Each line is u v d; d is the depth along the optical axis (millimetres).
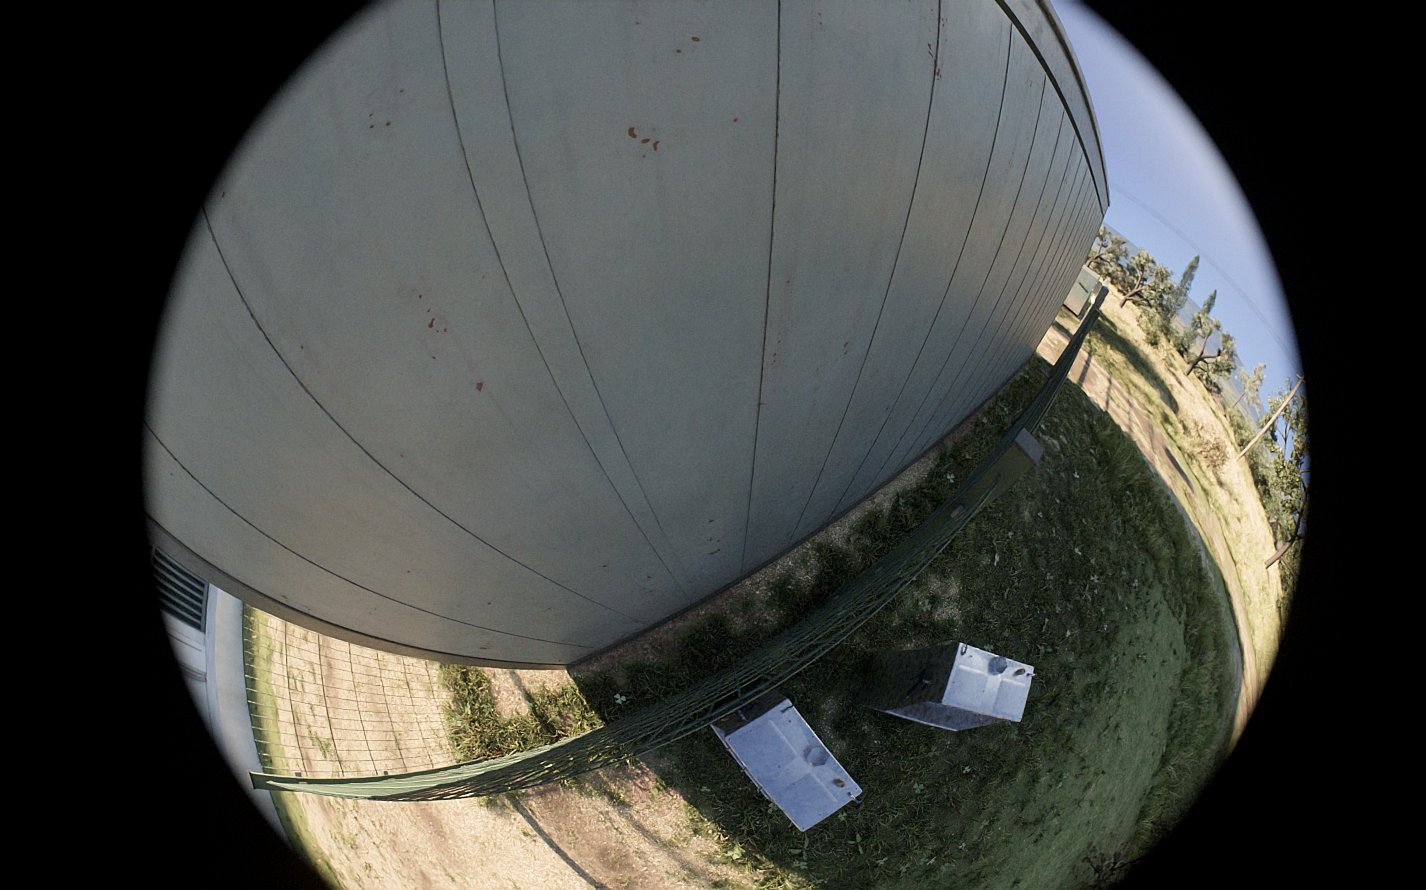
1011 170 375
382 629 416
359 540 276
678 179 238
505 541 488
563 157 171
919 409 1258
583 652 1359
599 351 349
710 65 145
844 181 310
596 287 288
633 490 588
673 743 1275
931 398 1259
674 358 419
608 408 420
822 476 1140
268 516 130
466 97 80
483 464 358
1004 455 480
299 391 127
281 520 152
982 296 789
